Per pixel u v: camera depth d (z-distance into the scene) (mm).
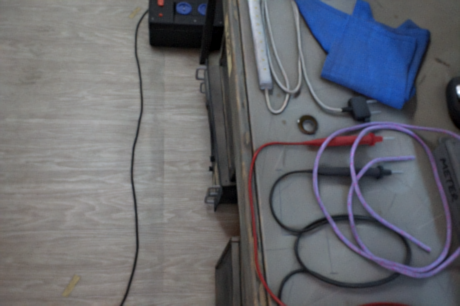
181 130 1443
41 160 1321
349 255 490
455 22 702
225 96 1254
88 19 1601
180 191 1343
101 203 1287
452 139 538
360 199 513
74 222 1249
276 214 499
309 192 519
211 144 1316
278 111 562
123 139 1396
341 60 608
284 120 561
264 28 626
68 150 1349
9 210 1237
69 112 1411
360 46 632
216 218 1320
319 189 523
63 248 1211
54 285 1163
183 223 1297
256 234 485
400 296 476
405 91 583
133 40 1588
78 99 1439
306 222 500
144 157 1377
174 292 1202
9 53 1481
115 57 1540
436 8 710
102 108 1437
